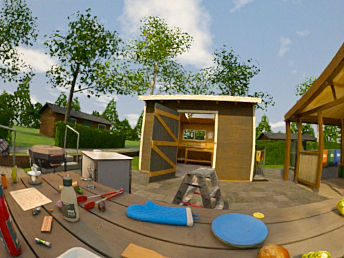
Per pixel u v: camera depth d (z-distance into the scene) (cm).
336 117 248.2
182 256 26.1
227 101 381.2
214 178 154.8
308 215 35.2
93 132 591.7
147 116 428.0
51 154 100.5
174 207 54.5
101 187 67.8
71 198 31.1
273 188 258.8
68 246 18.6
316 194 169.3
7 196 19.8
